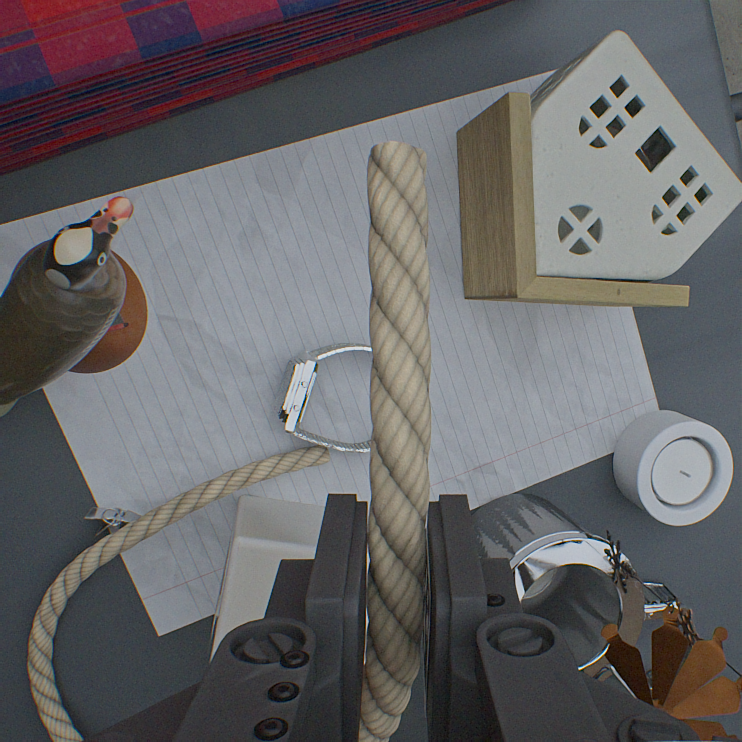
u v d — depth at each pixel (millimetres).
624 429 475
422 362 138
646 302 372
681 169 374
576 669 104
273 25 293
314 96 396
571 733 92
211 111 384
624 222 367
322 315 413
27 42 269
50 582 396
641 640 503
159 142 379
